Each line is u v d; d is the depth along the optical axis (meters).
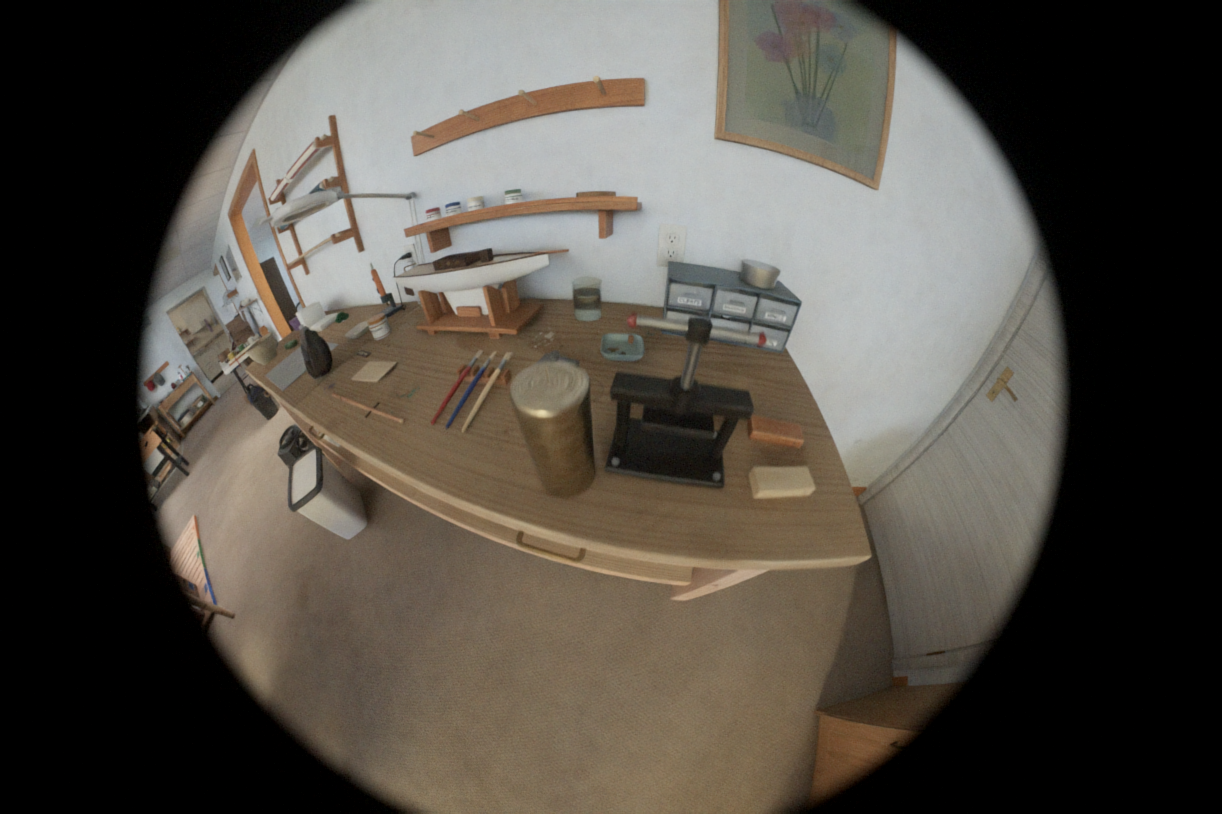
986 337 0.324
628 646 0.694
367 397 0.417
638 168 0.474
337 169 0.467
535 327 0.602
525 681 0.573
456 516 0.810
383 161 0.489
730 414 0.244
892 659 0.356
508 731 0.408
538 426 0.202
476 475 0.304
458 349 0.539
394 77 0.287
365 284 0.859
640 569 0.698
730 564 0.226
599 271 0.676
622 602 0.831
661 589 0.864
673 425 0.263
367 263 0.781
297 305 3.212
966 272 0.278
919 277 0.380
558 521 0.264
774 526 0.243
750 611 0.743
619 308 0.678
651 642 0.702
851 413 0.748
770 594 0.780
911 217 0.302
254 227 1.354
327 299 0.980
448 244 0.672
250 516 0.727
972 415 0.408
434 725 0.360
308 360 0.408
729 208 0.486
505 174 0.525
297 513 0.886
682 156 0.432
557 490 0.276
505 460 0.324
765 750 0.282
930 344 0.468
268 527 0.739
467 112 0.362
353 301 0.947
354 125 0.377
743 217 0.490
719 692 0.514
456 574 0.872
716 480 0.285
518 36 0.252
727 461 0.318
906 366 0.553
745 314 0.503
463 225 0.640
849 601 0.650
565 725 0.451
